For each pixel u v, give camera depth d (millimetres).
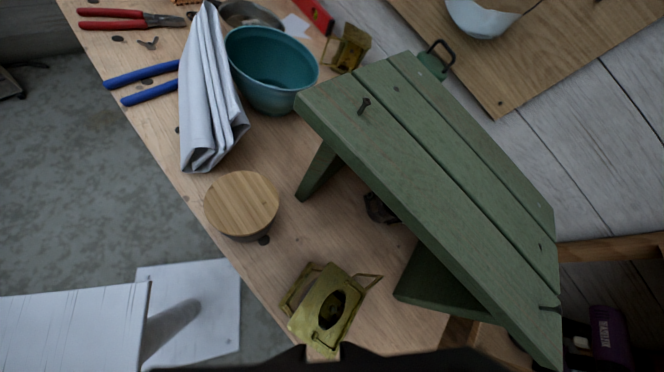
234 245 269
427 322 350
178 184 268
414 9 422
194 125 220
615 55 278
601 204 385
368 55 580
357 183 409
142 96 281
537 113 388
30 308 190
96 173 864
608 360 317
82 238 760
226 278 927
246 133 345
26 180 738
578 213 423
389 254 373
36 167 768
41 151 795
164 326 515
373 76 201
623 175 340
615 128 319
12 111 790
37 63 900
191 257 908
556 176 419
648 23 230
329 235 336
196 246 934
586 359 416
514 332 159
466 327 817
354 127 156
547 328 164
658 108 271
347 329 194
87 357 197
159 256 856
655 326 408
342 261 328
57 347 189
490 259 165
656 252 325
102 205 832
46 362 180
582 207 412
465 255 153
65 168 816
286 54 373
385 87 202
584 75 314
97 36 293
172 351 745
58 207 758
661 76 254
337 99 161
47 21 837
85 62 1015
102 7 316
